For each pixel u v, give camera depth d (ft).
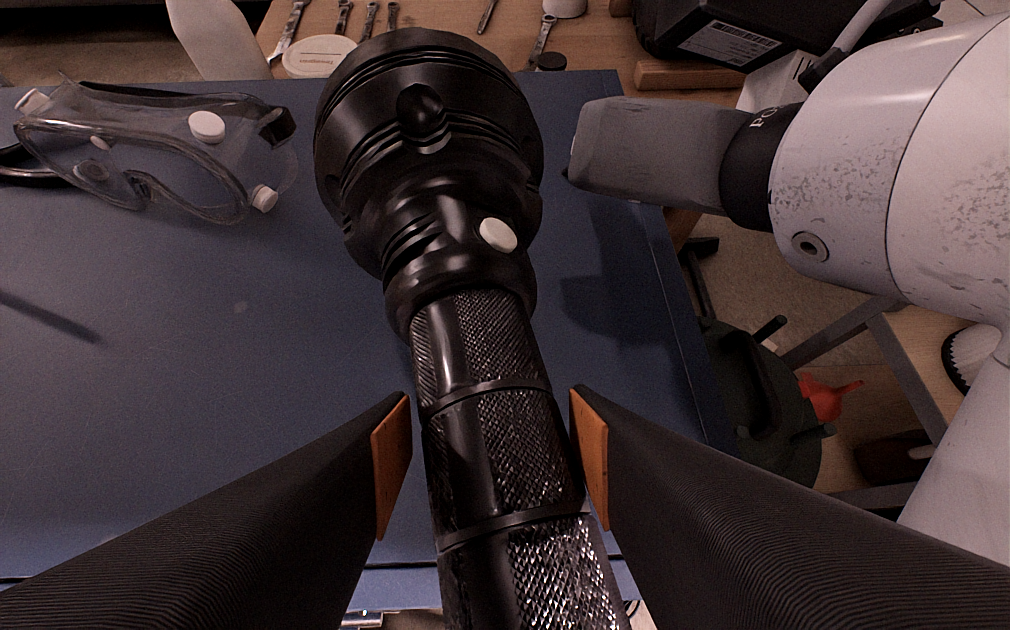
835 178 0.373
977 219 0.289
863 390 3.578
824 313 4.340
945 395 2.285
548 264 0.995
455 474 0.272
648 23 2.237
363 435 0.230
